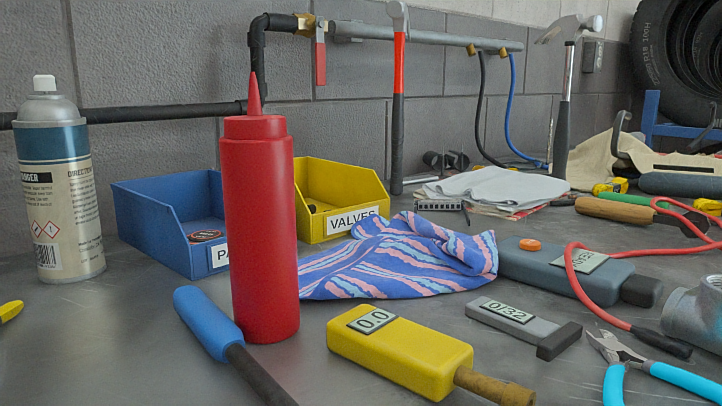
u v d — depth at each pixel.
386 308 0.441
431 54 1.108
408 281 0.466
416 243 0.521
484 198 0.766
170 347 0.373
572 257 0.485
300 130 0.891
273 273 0.365
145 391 0.319
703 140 3.287
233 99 0.785
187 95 0.730
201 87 0.743
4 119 0.519
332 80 0.920
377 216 0.665
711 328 0.349
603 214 0.717
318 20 0.761
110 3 0.631
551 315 0.428
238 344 0.343
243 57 0.783
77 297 0.456
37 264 0.488
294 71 0.857
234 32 0.763
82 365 0.347
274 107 0.842
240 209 0.351
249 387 0.326
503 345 0.379
